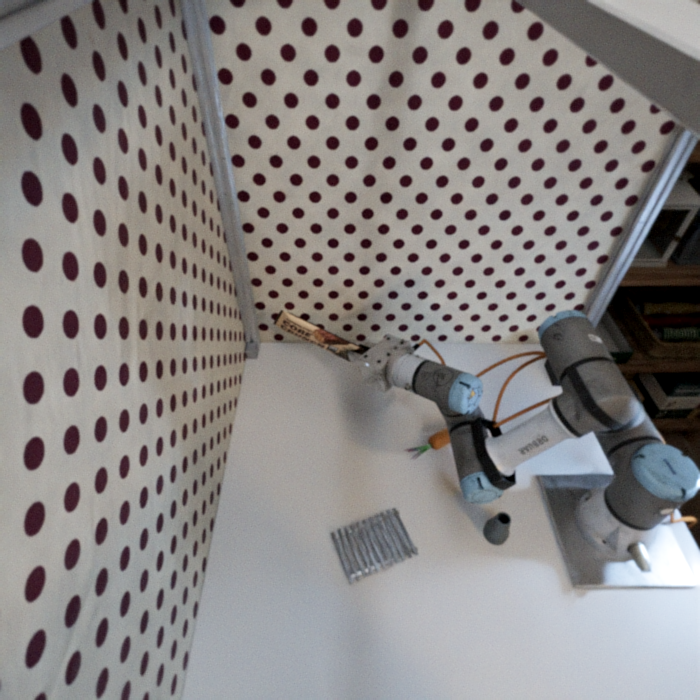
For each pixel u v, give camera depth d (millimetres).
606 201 910
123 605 487
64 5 328
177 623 653
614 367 610
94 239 427
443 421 1016
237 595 767
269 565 800
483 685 688
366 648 718
